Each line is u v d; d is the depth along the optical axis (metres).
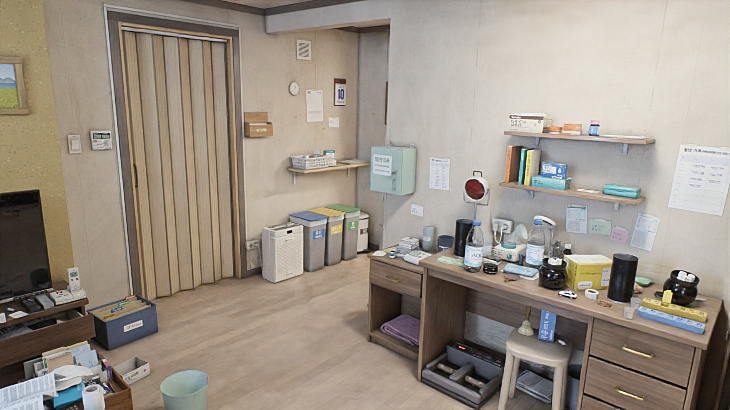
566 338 2.377
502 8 2.601
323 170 4.405
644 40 2.184
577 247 2.531
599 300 2.084
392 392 2.610
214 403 2.477
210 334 3.196
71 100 2.973
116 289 3.383
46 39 2.698
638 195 2.235
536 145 2.575
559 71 2.454
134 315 3.055
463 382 2.653
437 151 3.022
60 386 1.938
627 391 1.966
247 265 4.226
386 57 4.625
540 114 2.430
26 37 2.627
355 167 5.098
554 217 2.588
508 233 2.784
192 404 2.186
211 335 3.183
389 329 3.125
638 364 1.922
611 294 2.079
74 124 3.008
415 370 2.830
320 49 4.448
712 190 2.100
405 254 2.949
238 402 2.490
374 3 3.171
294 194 4.505
